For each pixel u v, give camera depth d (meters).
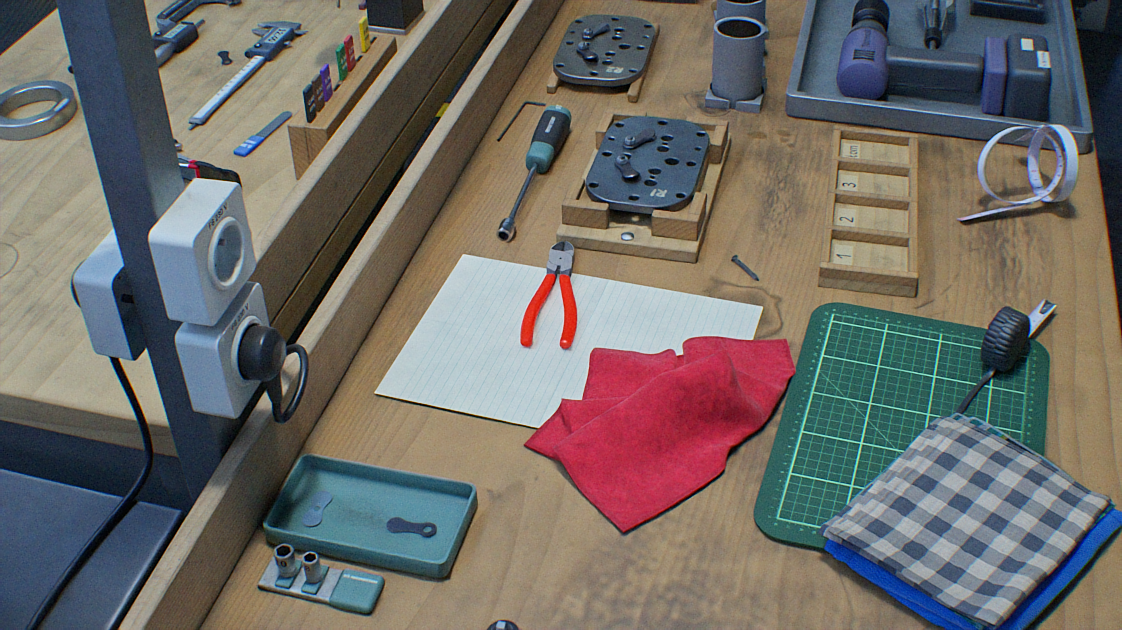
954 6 1.596
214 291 0.864
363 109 1.295
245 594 0.951
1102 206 1.315
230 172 1.293
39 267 1.223
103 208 1.300
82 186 1.336
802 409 1.082
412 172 1.273
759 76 1.475
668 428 1.046
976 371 1.110
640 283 1.235
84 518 1.015
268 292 1.127
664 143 1.359
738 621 0.918
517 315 1.198
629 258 1.267
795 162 1.395
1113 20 3.476
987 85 1.425
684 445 1.051
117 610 0.940
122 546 0.991
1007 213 1.308
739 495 1.016
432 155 1.298
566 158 1.415
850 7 1.687
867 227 1.275
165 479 1.156
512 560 0.972
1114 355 1.127
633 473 1.028
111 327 0.894
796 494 1.006
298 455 1.067
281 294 1.154
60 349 1.123
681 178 1.301
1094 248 1.256
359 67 1.375
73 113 1.455
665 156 1.335
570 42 1.591
